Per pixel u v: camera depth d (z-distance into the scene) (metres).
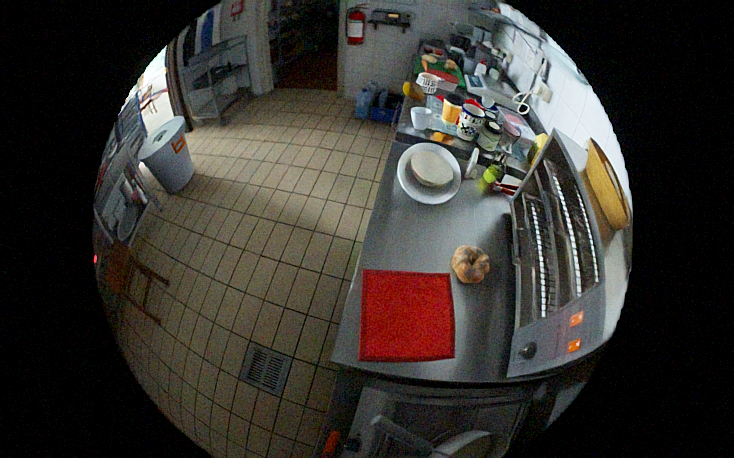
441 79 0.886
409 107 0.850
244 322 1.201
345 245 1.496
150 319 1.077
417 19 1.470
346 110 2.293
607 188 0.211
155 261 1.317
